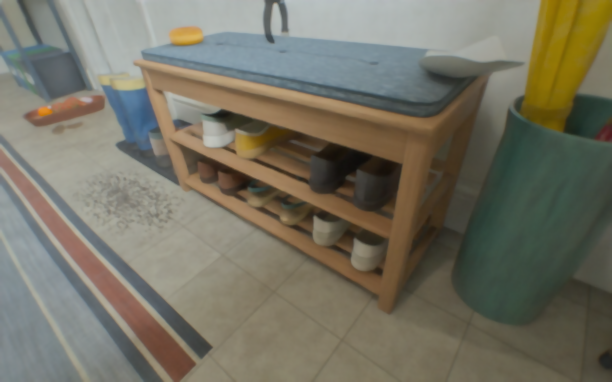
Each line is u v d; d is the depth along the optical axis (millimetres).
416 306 698
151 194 1123
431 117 420
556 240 488
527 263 533
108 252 888
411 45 728
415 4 679
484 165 759
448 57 411
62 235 961
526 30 579
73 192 1167
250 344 649
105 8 2057
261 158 829
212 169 1037
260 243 889
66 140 1571
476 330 644
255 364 615
